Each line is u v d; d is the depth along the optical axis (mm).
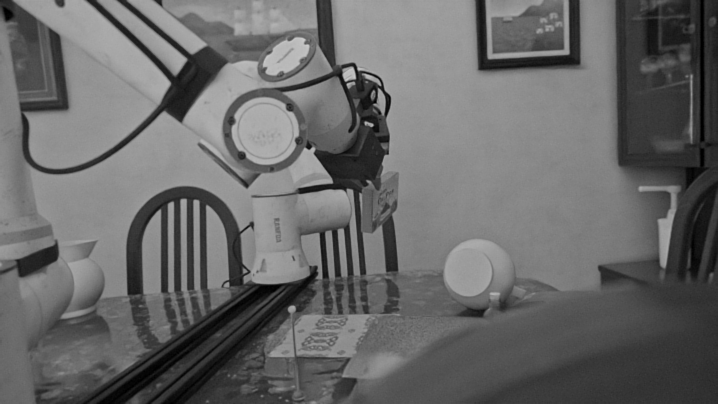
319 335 870
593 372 119
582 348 120
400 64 2029
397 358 545
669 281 142
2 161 499
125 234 2037
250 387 687
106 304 1178
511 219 2109
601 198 2120
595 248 2138
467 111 2059
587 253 2139
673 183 2129
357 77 696
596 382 120
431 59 2033
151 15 413
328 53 1974
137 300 1199
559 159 2096
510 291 921
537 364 120
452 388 122
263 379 709
